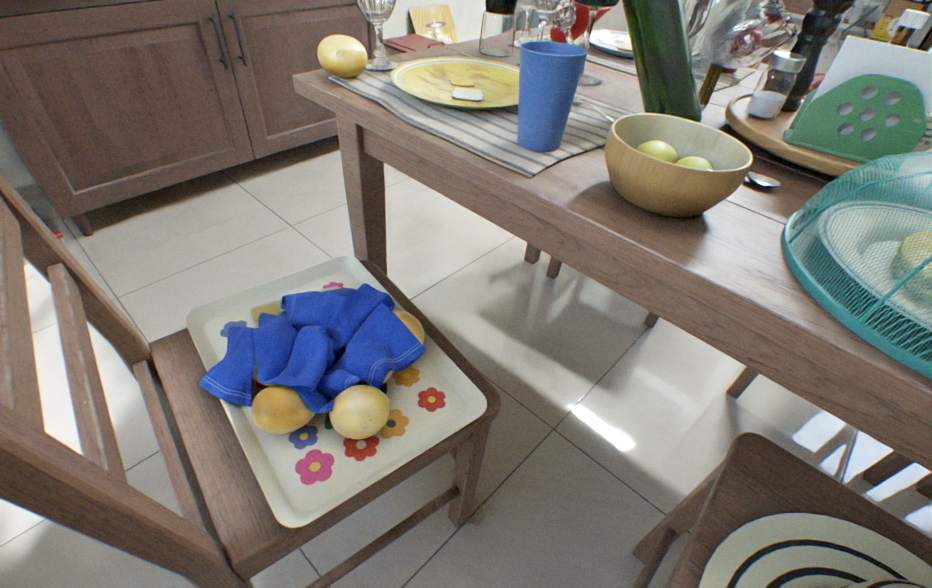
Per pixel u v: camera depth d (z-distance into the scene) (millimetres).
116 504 319
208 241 1593
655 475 1063
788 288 409
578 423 1155
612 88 798
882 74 518
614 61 919
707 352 1370
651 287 522
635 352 1350
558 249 592
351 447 580
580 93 765
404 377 668
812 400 451
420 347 637
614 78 843
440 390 656
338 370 613
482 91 717
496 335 1361
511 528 952
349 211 909
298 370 595
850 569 508
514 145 584
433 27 2567
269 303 751
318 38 1751
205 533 449
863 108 530
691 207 452
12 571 816
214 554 440
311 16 1690
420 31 2517
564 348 1342
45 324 1261
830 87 548
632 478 1053
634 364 1315
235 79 1610
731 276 416
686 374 1300
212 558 437
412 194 1925
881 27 5145
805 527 535
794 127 609
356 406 541
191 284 1427
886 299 349
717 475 606
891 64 509
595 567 906
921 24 585
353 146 786
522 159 555
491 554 911
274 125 1809
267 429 551
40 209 1662
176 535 384
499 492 1008
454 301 1458
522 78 527
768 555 514
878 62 514
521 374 1259
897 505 1039
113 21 1280
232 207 1759
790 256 435
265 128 1795
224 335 700
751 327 403
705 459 1102
